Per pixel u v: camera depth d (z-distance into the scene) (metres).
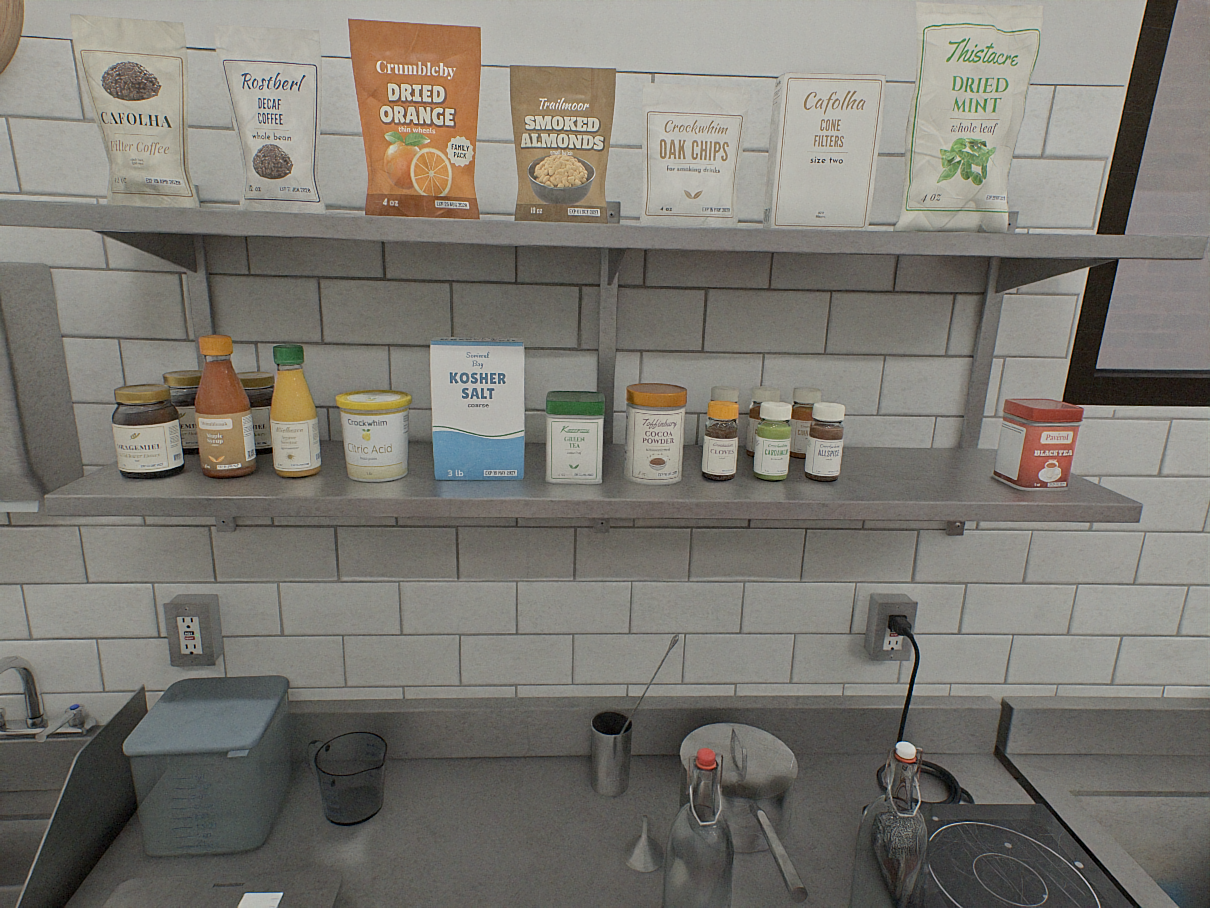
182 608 1.269
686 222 1.023
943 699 1.429
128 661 1.335
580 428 1.025
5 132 1.110
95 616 1.310
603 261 1.187
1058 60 1.163
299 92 0.961
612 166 1.165
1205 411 1.326
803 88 0.981
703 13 1.117
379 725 1.351
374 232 0.886
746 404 1.276
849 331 1.253
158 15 1.081
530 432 1.268
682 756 1.242
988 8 1.002
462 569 1.325
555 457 1.035
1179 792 1.367
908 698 1.296
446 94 0.966
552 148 0.990
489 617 1.353
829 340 1.255
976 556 1.375
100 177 1.131
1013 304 1.258
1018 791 1.346
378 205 0.996
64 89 1.099
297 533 1.292
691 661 1.399
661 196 1.013
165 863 1.145
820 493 1.036
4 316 1.061
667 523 1.325
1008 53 1.001
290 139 0.967
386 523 1.296
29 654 1.321
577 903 1.089
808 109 0.988
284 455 1.022
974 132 1.007
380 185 0.987
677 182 1.010
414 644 1.358
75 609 1.304
